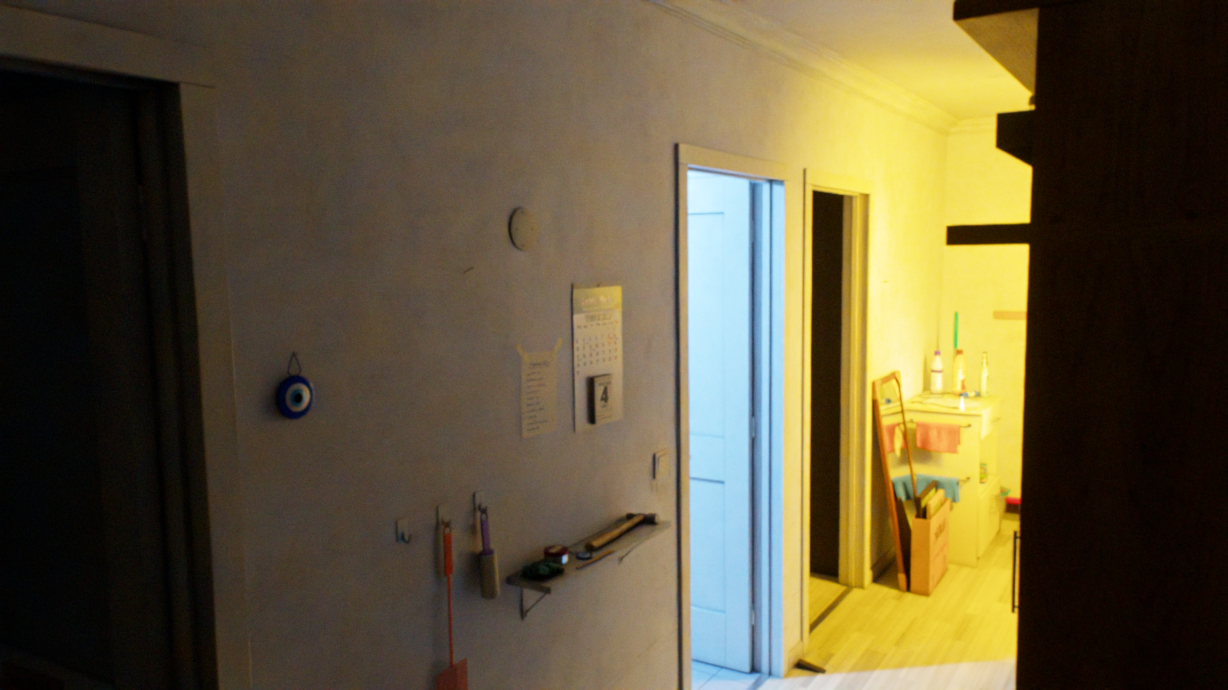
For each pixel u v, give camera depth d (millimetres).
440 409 1941
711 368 3718
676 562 2902
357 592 1767
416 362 1874
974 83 4411
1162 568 762
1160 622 767
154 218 1463
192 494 1504
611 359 2511
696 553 3842
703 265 3690
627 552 2588
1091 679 801
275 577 1605
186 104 1411
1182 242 732
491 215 2055
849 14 3068
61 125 1516
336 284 1689
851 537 4674
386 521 1823
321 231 1655
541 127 2199
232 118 1494
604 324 2472
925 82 4355
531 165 2172
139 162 1614
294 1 1586
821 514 4870
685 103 2816
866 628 4199
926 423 4973
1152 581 767
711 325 3699
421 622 1922
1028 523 815
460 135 1957
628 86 2528
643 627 2738
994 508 5196
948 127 5710
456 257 1963
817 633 4150
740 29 3071
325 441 1684
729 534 3736
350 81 1697
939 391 5458
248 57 1514
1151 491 761
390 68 1779
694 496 3819
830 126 3950
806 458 3843
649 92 2627
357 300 1733
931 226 5579
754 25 3084
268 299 1566
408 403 1860
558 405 2310
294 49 1590
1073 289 777
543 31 2189
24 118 1570
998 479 5363
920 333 5470
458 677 2031
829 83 3887
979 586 4703
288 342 1605
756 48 3223
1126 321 758
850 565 4692
